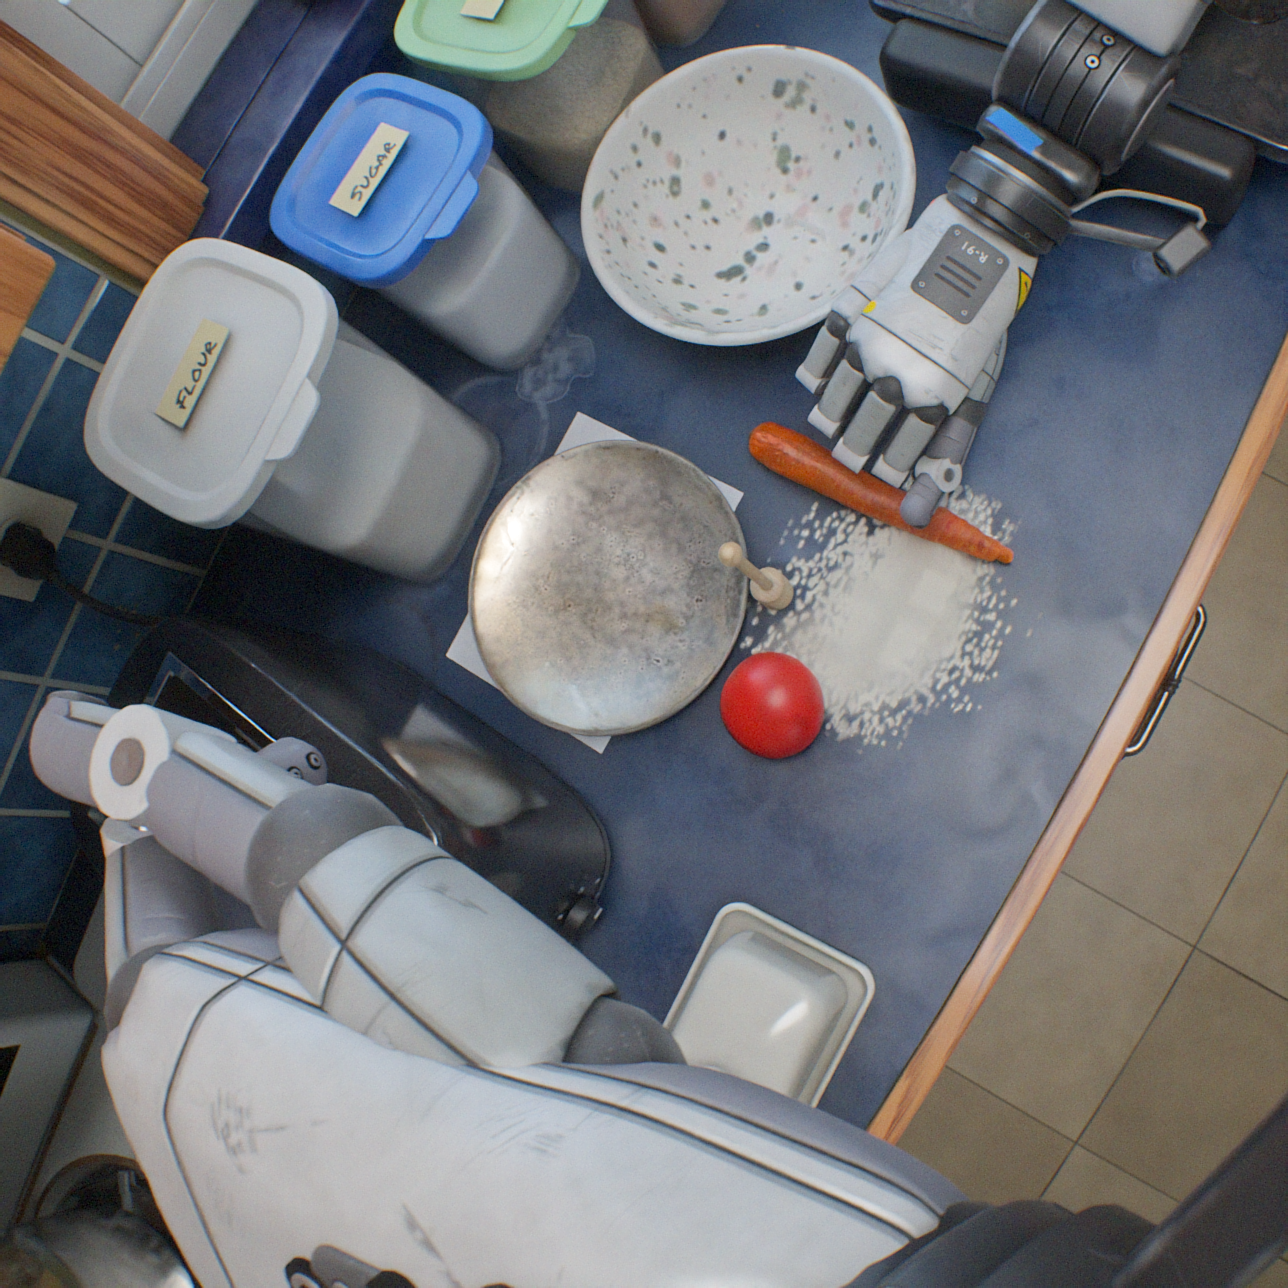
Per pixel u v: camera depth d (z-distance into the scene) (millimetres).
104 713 157
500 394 740
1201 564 586
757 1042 570
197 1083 115
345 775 517
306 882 128
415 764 530
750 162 691
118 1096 124
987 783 607
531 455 726
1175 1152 1320
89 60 577
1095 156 478
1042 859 592
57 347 595
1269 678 1373
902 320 513
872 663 637
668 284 682
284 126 616
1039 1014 1408
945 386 512
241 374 534
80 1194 778
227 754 145
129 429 556
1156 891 1383
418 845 134
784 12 717
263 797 139
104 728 152
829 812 633
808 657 649
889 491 628
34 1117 757
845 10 703
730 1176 95
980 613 622
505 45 577
